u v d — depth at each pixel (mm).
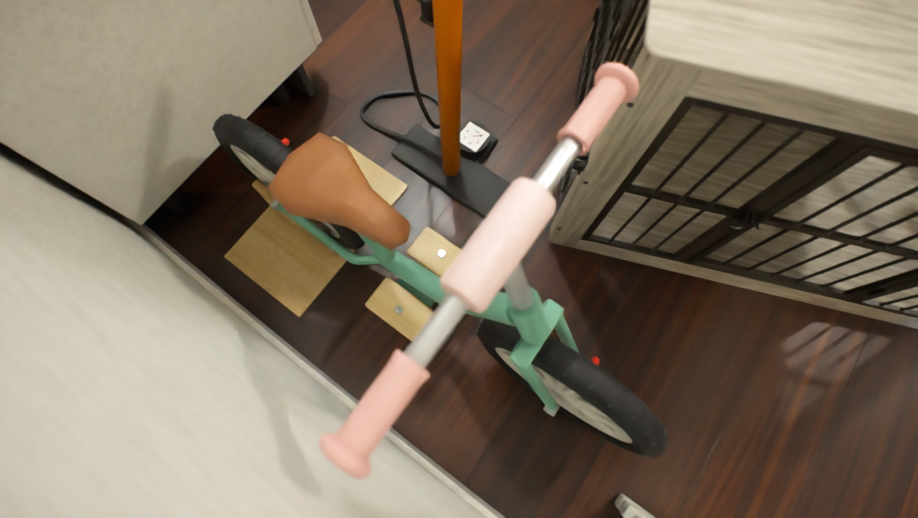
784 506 790
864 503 791
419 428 830
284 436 409
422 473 708
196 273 858
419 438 824
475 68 1081
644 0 538
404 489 538
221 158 1002
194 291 744
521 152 1011
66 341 273
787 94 438
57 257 400
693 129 998
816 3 436
